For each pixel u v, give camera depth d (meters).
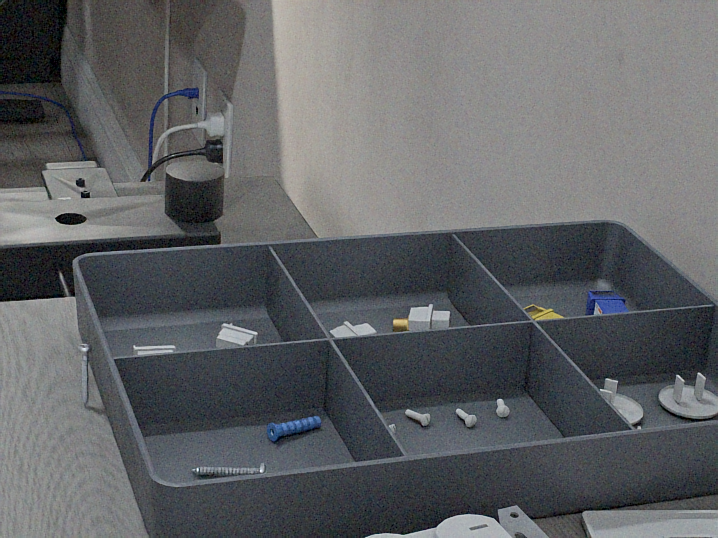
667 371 0.807
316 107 1.631
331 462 0.702
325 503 0.628
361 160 1.500
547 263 0.888
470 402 0.764
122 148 2.770
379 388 0.751
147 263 0.805
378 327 0.833
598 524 0.672
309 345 0.727
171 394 0.713
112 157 2.845
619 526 0.672
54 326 0.811
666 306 0.843
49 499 0.662
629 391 0.787
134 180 2.659
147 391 0.708
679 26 0.912
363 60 1.473
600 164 1.021
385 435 0.658
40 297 1.331
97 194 1.548
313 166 1.657
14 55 3.387
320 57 1.605
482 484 0.651
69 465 0.688
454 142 1.265
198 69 2.140
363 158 1.493
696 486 0.695
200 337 0.806
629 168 0.983
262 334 0.815
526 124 1.128
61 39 3.419
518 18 1.129
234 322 0.825
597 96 1.018
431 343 0.749
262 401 0.732
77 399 0.743
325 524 0.634
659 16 0.934
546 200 1.105
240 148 1.963
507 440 0.732
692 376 0.808
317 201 1.652
